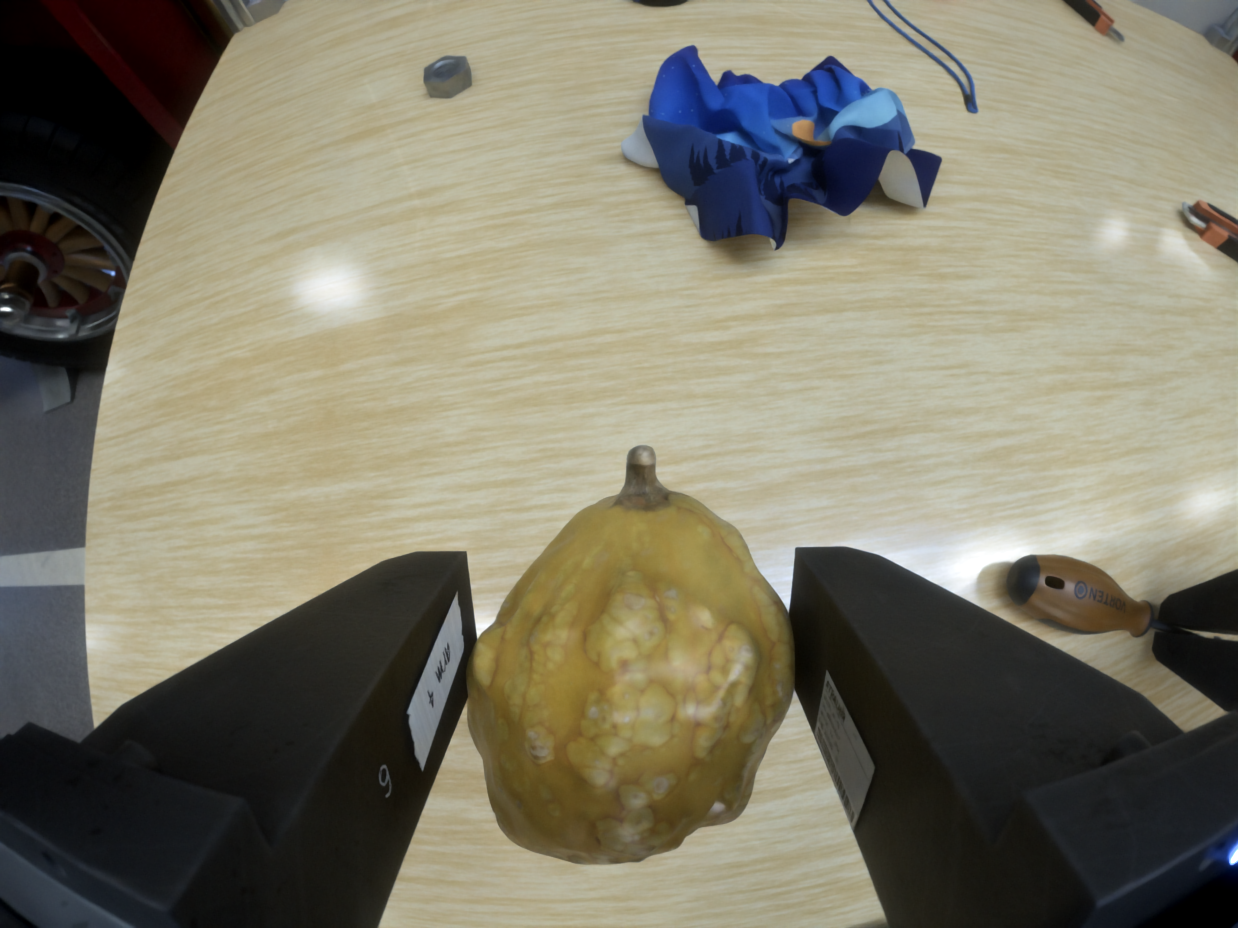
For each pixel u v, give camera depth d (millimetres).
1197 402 240
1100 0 352
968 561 235
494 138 309
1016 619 226
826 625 84
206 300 301
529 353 272
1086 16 333
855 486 247
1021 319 260
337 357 281
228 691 57
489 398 269
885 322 264
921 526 241
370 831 54
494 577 249
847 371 260
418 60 339
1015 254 270
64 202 630
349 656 68
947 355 258
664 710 80
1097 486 236
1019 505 239
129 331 305
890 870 52
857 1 333
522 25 339
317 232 304
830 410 256
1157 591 219
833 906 203
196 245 315
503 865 218
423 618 80
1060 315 259
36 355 1004
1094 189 280
